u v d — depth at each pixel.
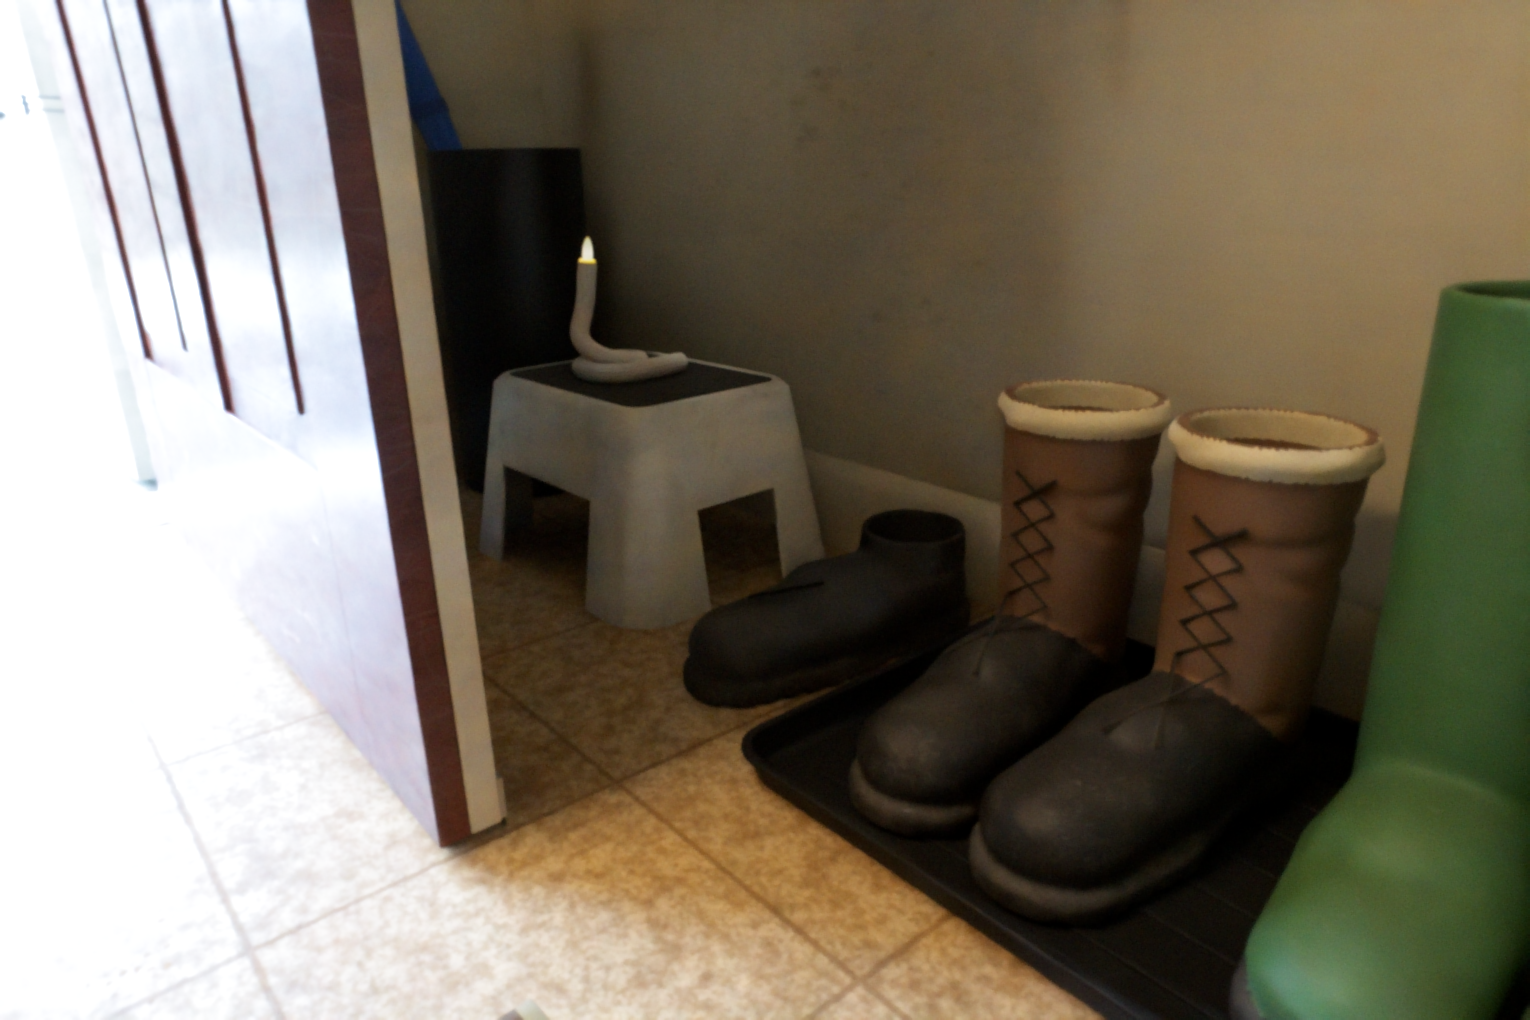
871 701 0.809
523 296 1.274
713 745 0.769
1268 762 0.650
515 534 1.228
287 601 0.823
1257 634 0.623
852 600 0.851
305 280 0.578
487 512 1.150
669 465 0.955
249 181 0.630
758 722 0.800
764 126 1.115
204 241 0.763
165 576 1.119
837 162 1.043
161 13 0.697
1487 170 0.625
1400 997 0.446
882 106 0.980
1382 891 0.492
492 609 1.017
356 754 0.766
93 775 0.747
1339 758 0.729
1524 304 0.476
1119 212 0.815
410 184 0.526
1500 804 0.539
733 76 1.136
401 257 0.532
